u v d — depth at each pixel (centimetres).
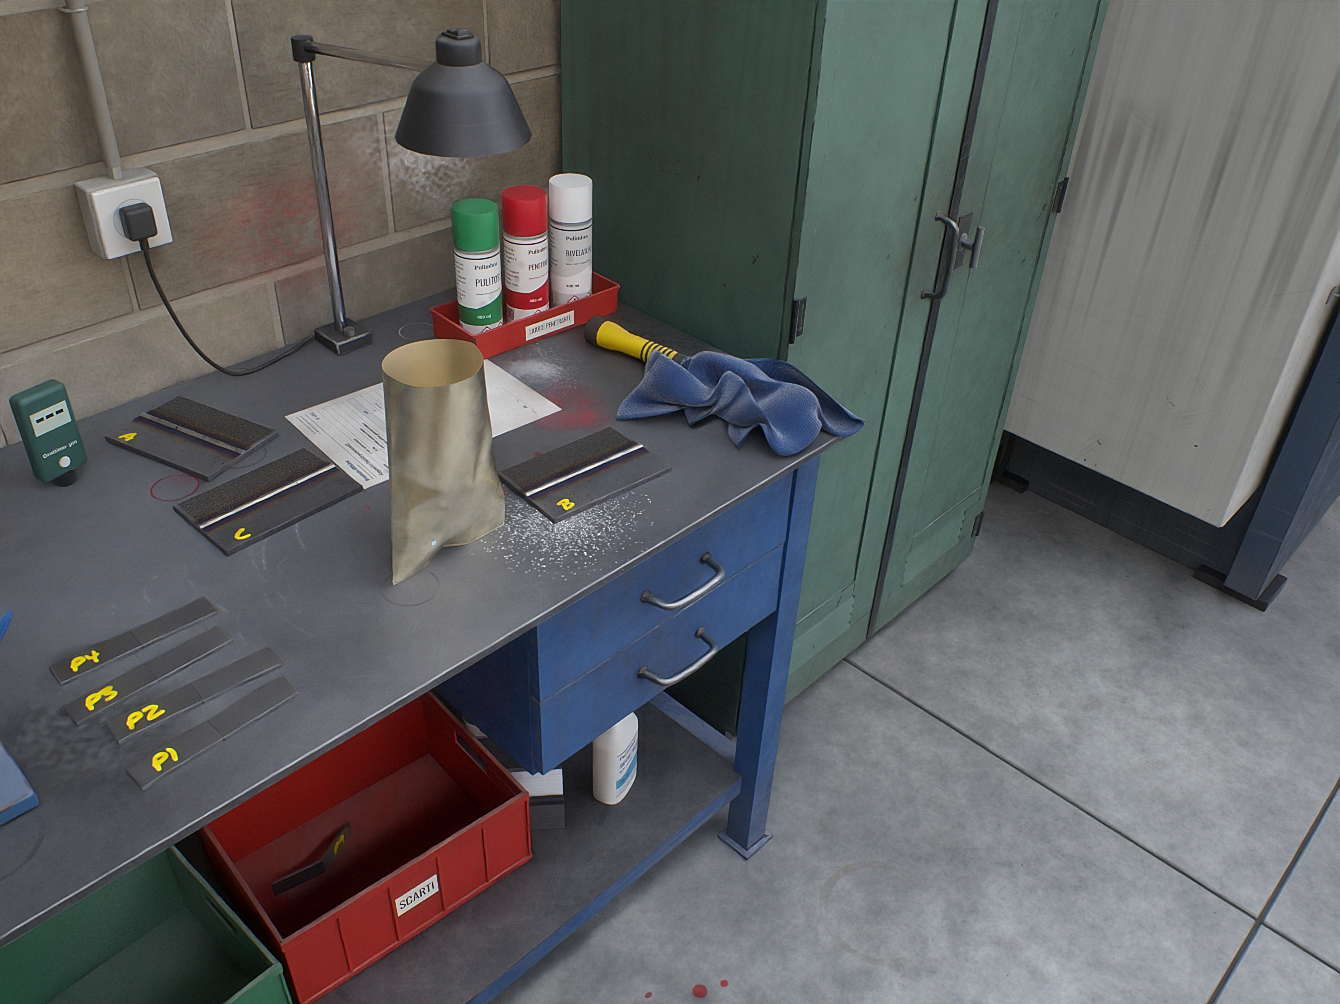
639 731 197.2
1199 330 220.7
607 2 160.5
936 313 192.8
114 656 106.5
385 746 181.8
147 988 152.6
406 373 113.6
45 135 125.7
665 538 126.4
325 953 149.2
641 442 142.6
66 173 129.6
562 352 161.4
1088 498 284.7
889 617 241.1
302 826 176.5
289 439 139.8
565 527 127.3
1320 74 187.2
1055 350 245.5
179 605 113.6
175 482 131.2
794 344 163.9
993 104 176.2
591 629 131.0
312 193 154.5
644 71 160.9
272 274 155.9
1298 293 204.3
